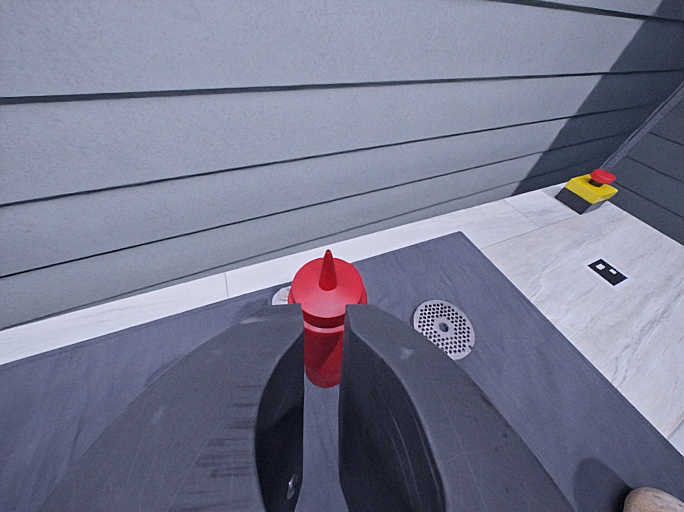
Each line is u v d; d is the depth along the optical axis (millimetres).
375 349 61
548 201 562
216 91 318
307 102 377
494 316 347
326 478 220
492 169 771
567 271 420
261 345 61
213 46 284
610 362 319
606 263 442
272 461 56
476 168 727
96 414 235
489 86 520
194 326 299
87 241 374
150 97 293
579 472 240
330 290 148
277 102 358
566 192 549
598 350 329
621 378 306
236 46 293
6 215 311
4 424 224
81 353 268
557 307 369
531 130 712
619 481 238
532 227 492
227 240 497
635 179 1149
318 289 148
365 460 71
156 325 295
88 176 317
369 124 452
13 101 249
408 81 429
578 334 342
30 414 230
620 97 805
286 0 285
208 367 51
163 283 505
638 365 320
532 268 417
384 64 385
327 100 389
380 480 62
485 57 460
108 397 245
